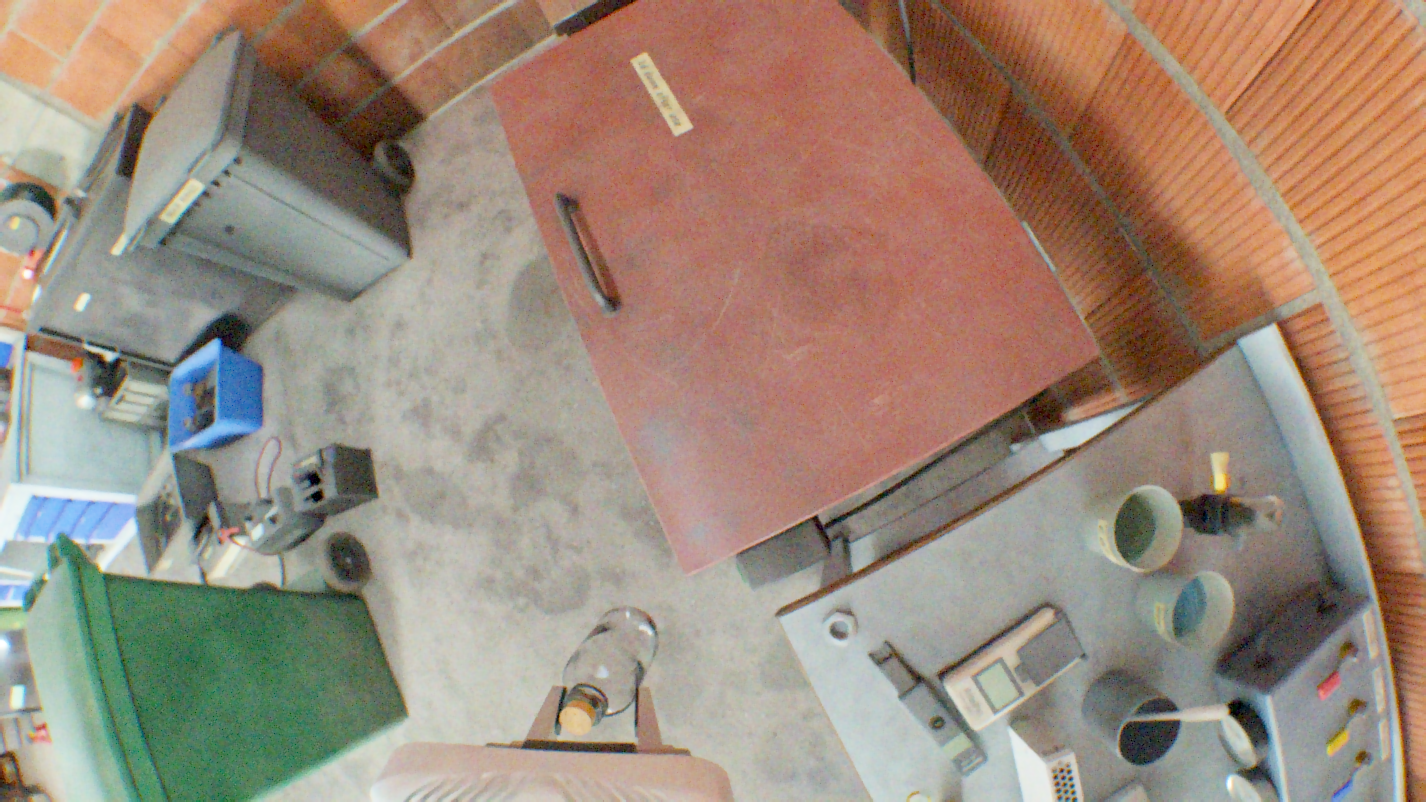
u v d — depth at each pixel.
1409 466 0.294
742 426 0.530
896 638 0.493
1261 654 0.361
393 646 1.516
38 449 1.189
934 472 1.349
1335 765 0.282
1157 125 0.481
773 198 0.566
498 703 1.428
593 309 0.578
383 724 1.315
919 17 0.815
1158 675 0.435
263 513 1.485
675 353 0.554
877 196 0.547
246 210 1.116
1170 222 0.542
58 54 0.660
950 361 0.508
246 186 1.047
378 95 1.634
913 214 0.538
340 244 1.463
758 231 0.562
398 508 1.589
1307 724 0.303
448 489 1.567
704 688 1.348
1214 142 0.414
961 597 0.489
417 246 1.751
